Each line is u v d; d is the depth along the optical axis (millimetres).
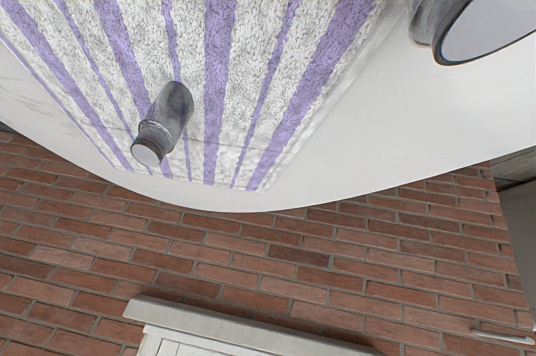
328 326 409
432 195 530
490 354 388
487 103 102
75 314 414
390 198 530
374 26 81
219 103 133
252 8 83
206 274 447
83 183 546
